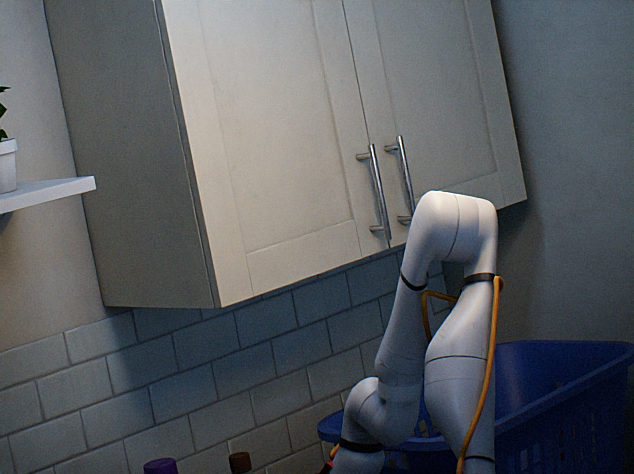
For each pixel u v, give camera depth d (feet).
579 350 9.593
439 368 6.416
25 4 8.865
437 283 10.761
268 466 9.589
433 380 6.415
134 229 8.612
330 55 8.870
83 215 8.953
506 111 9.819
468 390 6.332
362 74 9.019
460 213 6.716
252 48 8.529
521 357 9.930
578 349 9.600
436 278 10.760
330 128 8.839
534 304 10.245
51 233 8.796
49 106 8.891
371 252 8.900
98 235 8.884
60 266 8.809
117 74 8.506
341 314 10.138
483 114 9.711
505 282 10.409
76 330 8.793
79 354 8.785
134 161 8.513
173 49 8.138
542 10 9.835
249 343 9.604
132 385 8.996
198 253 8.215
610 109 9.552
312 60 8.810
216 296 8.165
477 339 6.455
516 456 8.395
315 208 8.693
